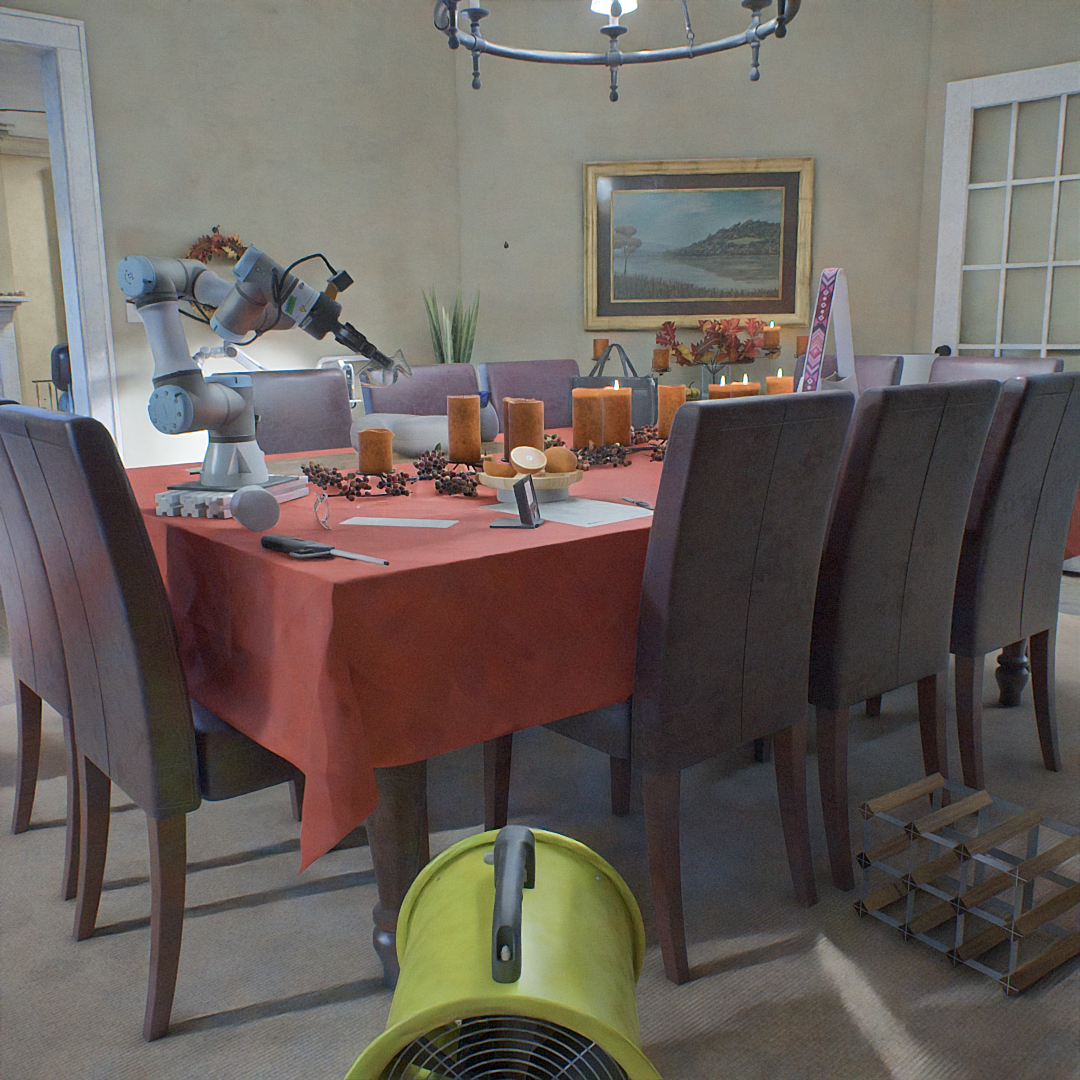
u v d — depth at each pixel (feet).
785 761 6.565
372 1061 3.627
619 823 7.799
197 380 6.293
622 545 5.826
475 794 8.319
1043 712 8.564
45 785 8.600
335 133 15.253
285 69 14.615
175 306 6.293
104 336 13.438
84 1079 5.206
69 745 6.756
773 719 6.320
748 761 8.870
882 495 6.451
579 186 16.703
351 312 15.832
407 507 6.700
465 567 5.171
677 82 16.317
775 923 6.471
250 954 6.229
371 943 6.323
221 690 5.808
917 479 6.644
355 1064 3.631
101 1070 5.268
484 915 4.271
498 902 3.938
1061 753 8.940
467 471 8.336
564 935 4.181
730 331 16.627
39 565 6.514
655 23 16.169
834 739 6.721
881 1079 5.126
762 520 5.806
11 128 27.710
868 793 8.235
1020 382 7.144
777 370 17.083
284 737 5.212
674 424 5.304
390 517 6.355
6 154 29.539
